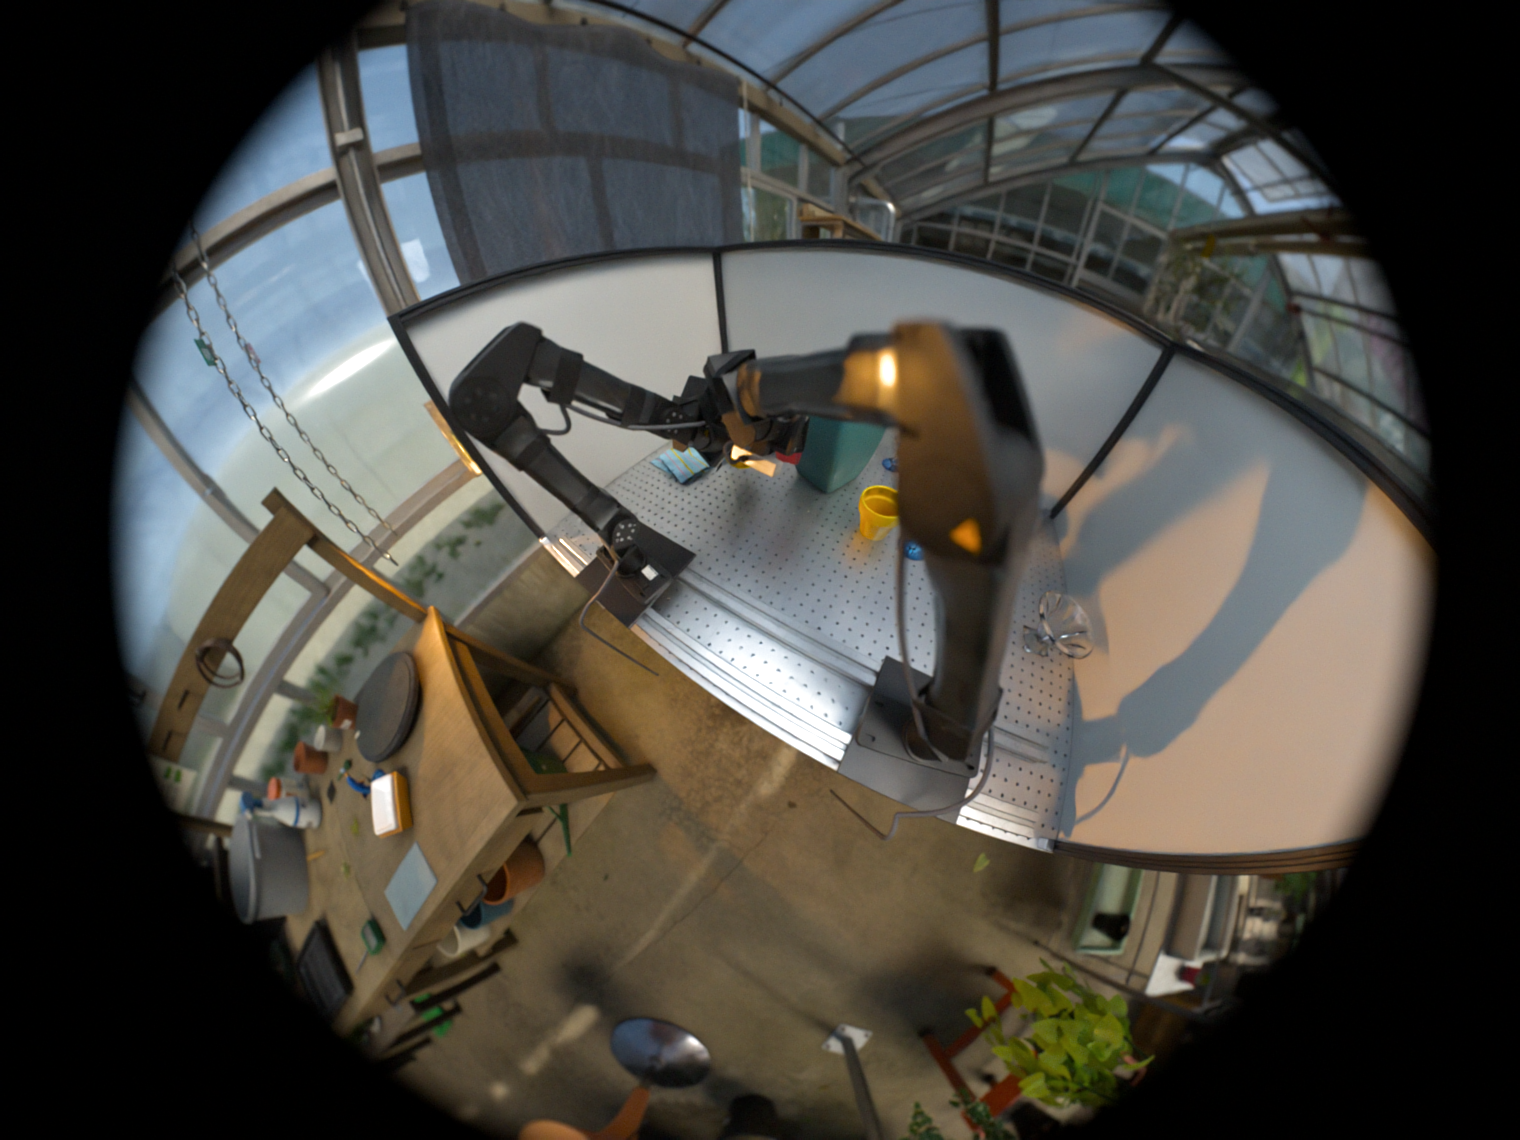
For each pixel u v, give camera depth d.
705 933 0.490
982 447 0.096
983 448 0.095
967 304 0.468
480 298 0.279
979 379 0.131
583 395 0.270
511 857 0.391
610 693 1.084
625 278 0.493
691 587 0.509
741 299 0.736
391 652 0.388
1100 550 0.420
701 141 0.515
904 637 0.207
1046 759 0.265
